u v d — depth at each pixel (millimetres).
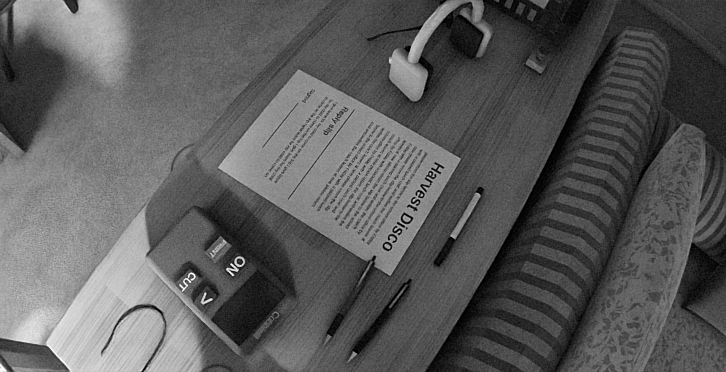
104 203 1492
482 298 755
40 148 1561
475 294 880
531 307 635
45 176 1520
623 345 548
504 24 808
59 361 920
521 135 723
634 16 1920
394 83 737
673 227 609
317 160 693
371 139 708
